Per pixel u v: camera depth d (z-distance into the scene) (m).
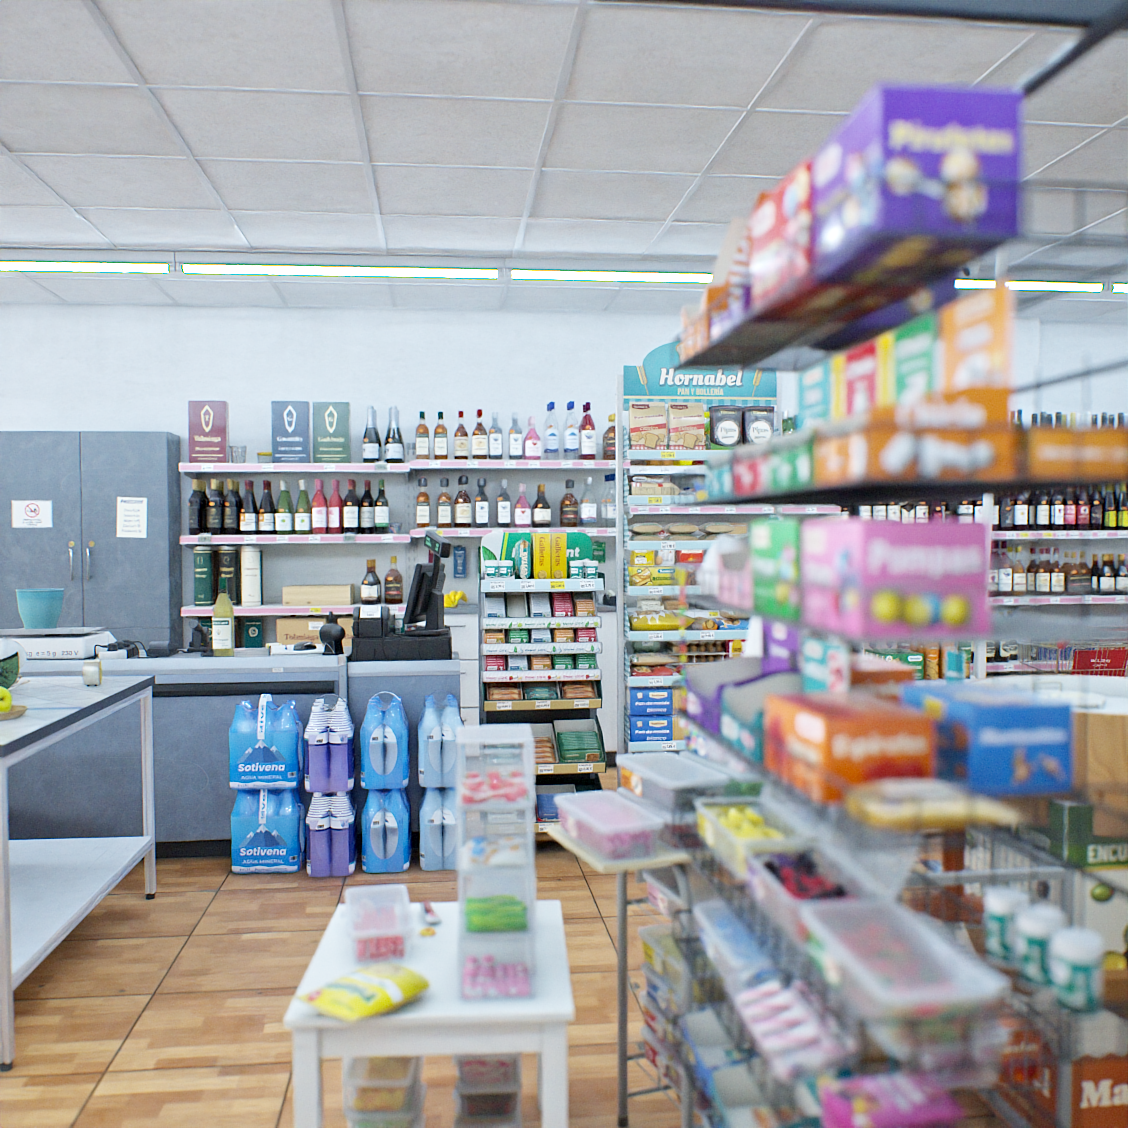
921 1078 1.348
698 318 1.713
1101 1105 2.119
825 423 1.225
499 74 3.026
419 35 2.785
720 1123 1.621
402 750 4.106
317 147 3.587
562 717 4.550
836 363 1.555
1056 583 6.233
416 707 4.380
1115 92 3.155
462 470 6.113
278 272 4.928
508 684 4.428
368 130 3.438
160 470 5.709
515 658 4.374
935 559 1.114
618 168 3.815
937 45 2.852
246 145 3.560
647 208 4.286
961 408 1.075
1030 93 1.373
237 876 4.076
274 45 2.833
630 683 4.337
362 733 4.093
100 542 5.684
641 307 6.154
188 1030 2.796
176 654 4.501
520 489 5.913
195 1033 2.779
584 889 3.911
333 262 4.934
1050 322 6.581
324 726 4.063
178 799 4.264
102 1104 2.426
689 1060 1.883
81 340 5.928
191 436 5.655
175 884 3.982
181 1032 2.785
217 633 4.331
